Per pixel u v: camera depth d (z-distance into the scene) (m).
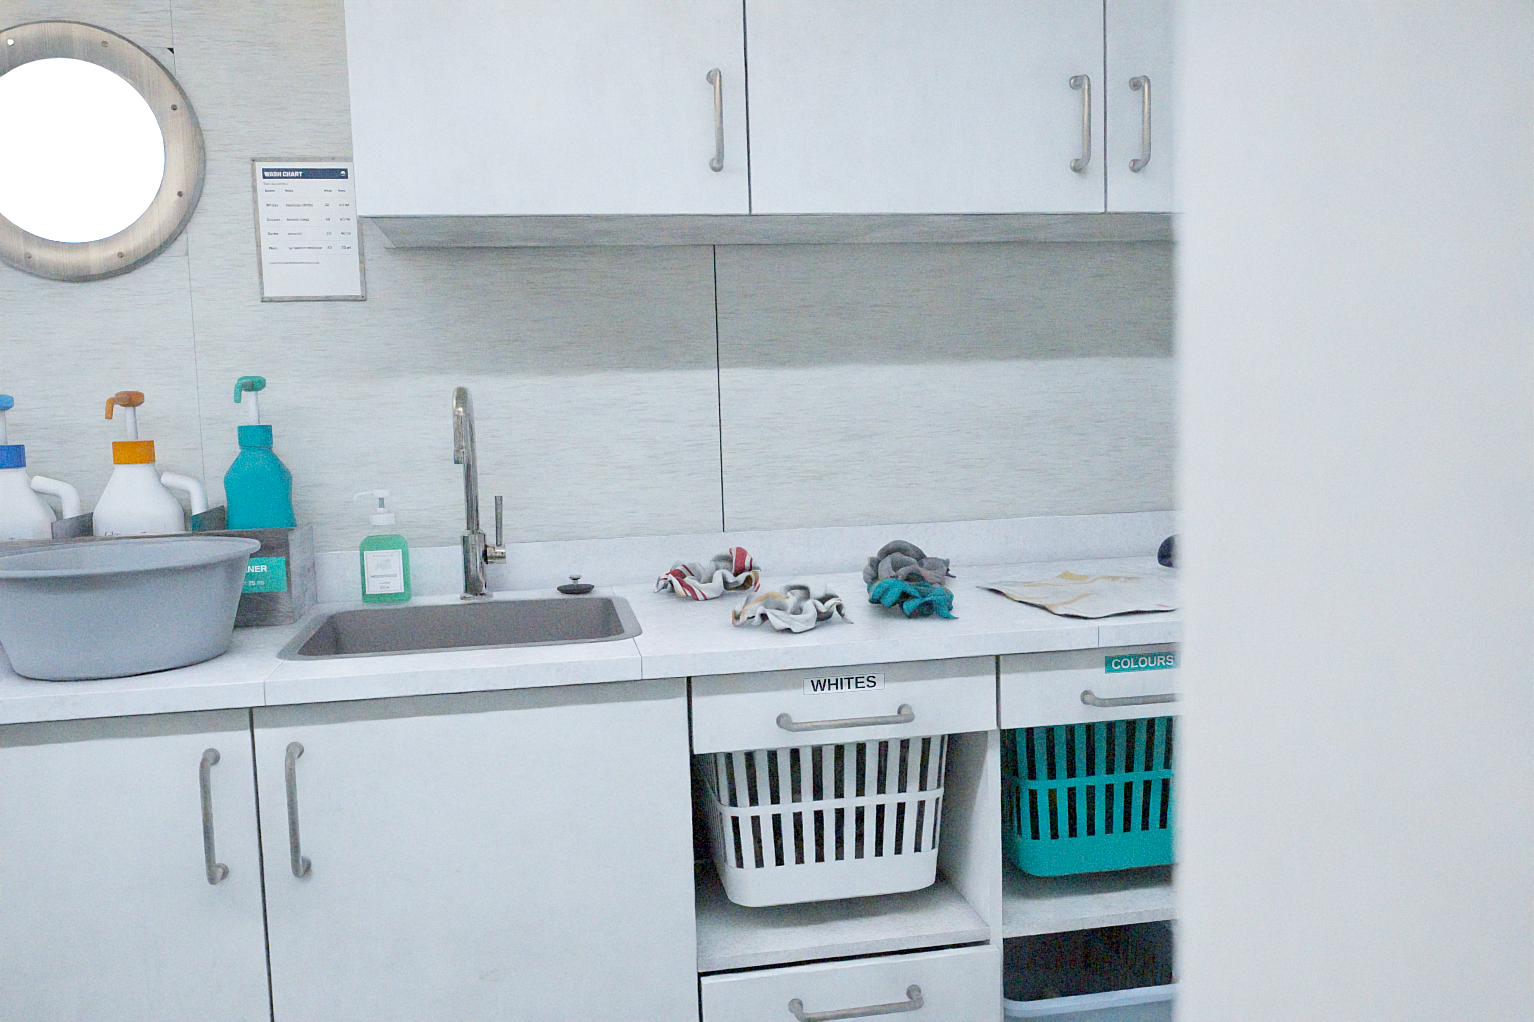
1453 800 0.091
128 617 1.475
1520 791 0.084
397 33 1.679
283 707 1.486
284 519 1.949
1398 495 0.095
